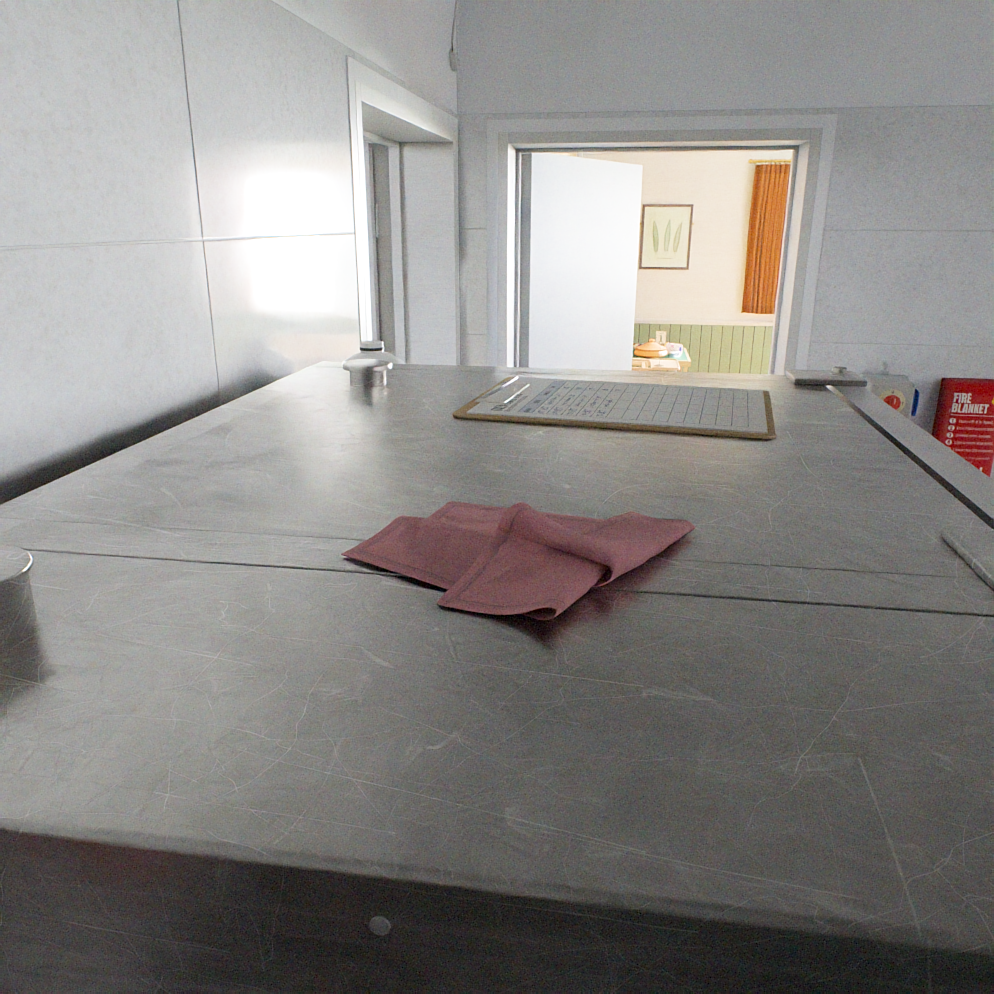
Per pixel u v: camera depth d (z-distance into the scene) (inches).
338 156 54.12
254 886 10.47
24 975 11.70
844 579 18.26
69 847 10.77
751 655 15.06
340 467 26.44
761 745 12.47
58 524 21.43
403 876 10.07
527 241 100.47
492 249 93.31
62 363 28.66
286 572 18.55
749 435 30.14
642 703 13.55
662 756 12.21
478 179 91.27
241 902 10.60
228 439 29.78
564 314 110.25
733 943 9.57
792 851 10.38
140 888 10.80
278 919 10.59
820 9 81.41
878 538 20.63
